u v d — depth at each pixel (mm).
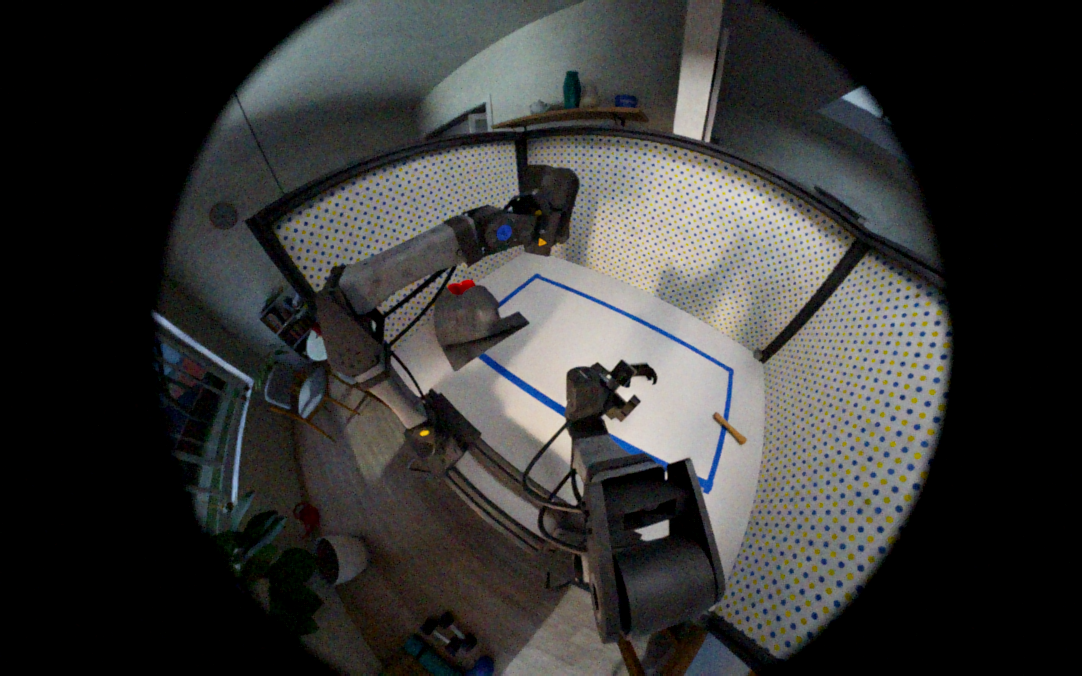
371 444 1054
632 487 119
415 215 512
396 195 411
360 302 148
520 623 363
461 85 828
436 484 959
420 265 179
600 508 87
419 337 728
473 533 771
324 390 867
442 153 439
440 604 379
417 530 711
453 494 932
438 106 1085
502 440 492
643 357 651
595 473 139
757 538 172
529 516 358
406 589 390
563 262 1035
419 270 182
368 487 821
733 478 342
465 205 660
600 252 888
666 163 437
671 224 591
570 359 656
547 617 399
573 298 844
